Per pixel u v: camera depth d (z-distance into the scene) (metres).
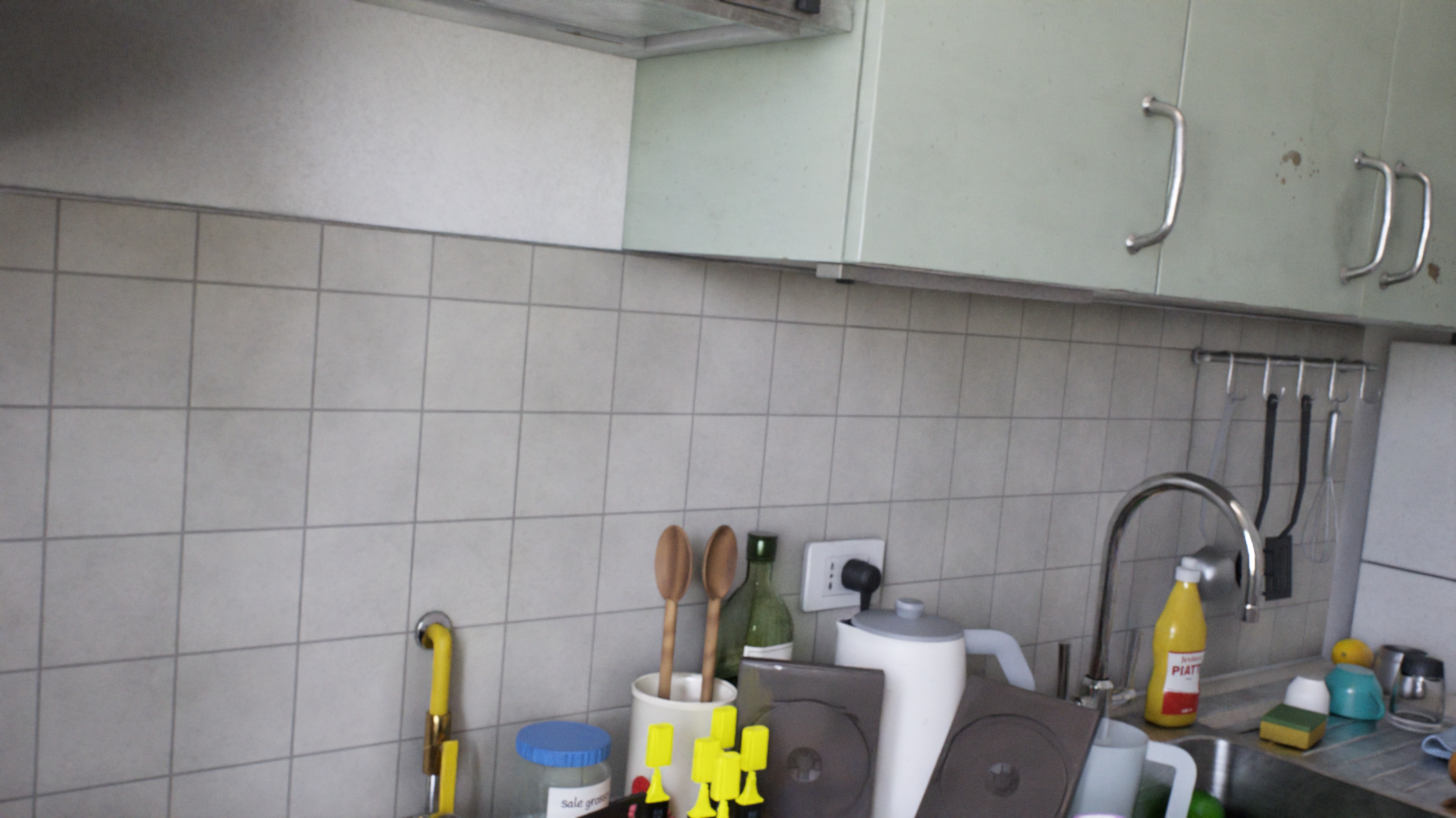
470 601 1.253
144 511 1.061
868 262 1.066
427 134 1.176
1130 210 1.266
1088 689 1.697
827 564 1.520
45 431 1.009
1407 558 2.214
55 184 1.000
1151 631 1.955
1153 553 1.933
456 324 1.207
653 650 1.393
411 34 1.155
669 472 1.376
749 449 1.438
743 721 1.269
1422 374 2.197
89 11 0.999
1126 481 1.869
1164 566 1.954
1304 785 1.696
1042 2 1.153
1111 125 1.232
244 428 1.102
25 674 1.023
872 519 1.568
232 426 1.095
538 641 1.305
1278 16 1.377
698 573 1.417
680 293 1.356
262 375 1.105
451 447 1.220
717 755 1.123
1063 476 1.780
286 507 1.132
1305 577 2.213
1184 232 1.324
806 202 1.105
